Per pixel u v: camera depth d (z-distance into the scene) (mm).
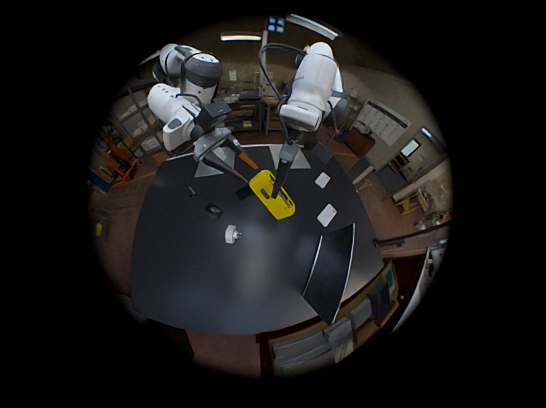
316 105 133
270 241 477
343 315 487
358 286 350
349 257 232
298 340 362
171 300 233
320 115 142
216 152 608
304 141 196
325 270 311
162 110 109
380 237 1301
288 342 360
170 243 387
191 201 529
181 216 474
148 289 213
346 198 664
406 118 883
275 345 343
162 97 94
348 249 254
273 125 2363
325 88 110
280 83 3079
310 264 430
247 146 839
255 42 1338
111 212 811
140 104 588
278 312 298
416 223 1585
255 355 372
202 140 177
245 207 553
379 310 353
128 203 1054
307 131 179
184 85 112
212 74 113
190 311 233
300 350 255
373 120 1867
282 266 419
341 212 598
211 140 194
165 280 280
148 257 307
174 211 480
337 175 780
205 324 214
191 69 82
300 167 746
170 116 124
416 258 402
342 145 2874
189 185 582
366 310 428
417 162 2100
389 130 1501
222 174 652
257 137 2341
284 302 327
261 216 538
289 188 648
